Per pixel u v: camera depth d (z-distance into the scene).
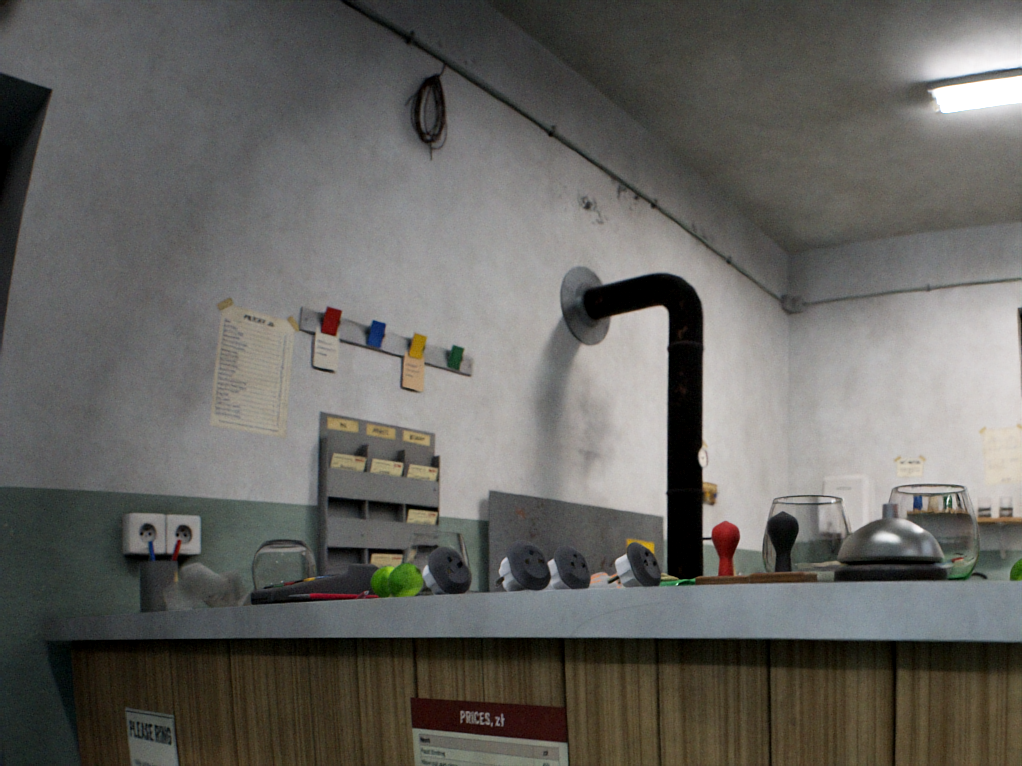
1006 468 3.993
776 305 4.219
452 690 0.750
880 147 3.139
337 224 1.708
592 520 2.792
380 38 1.690
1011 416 3.958
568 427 2.679
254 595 0.936
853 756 0.597
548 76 2.355
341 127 1.652
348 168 1.702
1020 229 3.828
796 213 3.807
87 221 1.115
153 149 1.207
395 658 0.778
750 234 3.887
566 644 0.690
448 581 0.743
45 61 0.923
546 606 0.631
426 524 2.078
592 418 2.802
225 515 1.536
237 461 1.551
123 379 1.264
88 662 1.149
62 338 1.123
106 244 1.167
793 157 3.232
